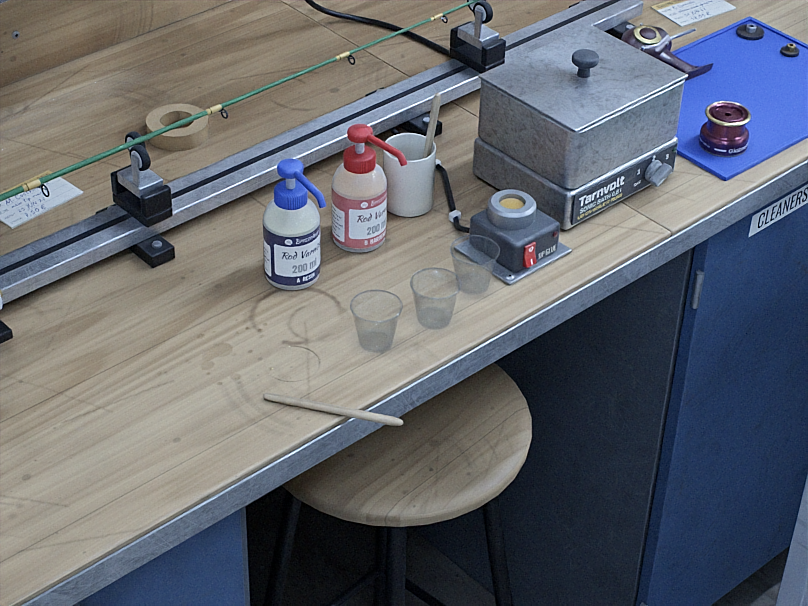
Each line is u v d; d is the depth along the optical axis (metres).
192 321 1.598
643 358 2.031
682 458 2.093
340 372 1.545
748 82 1.966
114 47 1.999
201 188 1.713
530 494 2.337
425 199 1.732
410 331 1.594
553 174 1.697
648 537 2.178
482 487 1.822
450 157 1.831
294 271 1.621
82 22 1.954
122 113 1.885
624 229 1.733
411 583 2.268
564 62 1.749
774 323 2.083
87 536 1.375
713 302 1.945
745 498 2.291
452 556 2.569
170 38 2.019
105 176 1.786
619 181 1.738
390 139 1.729
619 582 2.261
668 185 1.799
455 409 1.917
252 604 2.501
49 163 1.802
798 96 1.944
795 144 1.869
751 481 2.276
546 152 1.691
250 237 1.706
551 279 1.663
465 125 1.883
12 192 1.554
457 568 2.568
